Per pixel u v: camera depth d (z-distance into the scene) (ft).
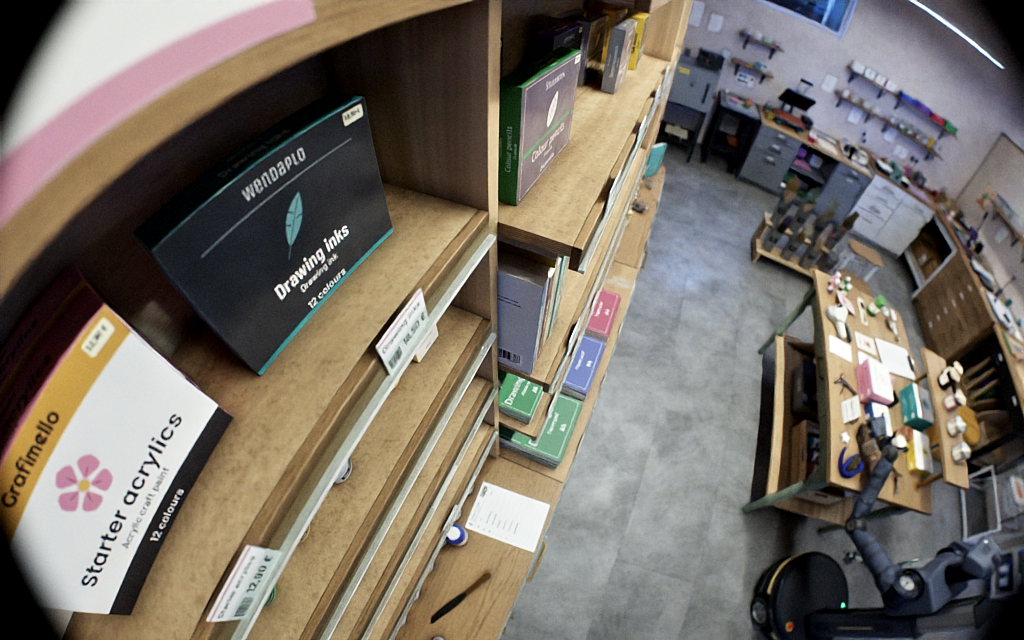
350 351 0.898
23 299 0.365
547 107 1.291
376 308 0.980
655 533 5.705
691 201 11.360
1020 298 5.706
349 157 0.845
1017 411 4.311
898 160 9.975
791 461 5.569
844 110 10.017
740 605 4.874
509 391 3.029
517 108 1.095
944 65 6.439
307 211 0.795
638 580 5.233
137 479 0.486
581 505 5.981
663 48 2.960
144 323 0.720
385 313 0.972
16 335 0.324
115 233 0.571
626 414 7.014
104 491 0.404
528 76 1.100
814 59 9.323
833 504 5.112
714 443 6.700
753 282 9.383
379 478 1.292
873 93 8.903
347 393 0.831
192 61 0.228
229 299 0.669
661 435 6.782
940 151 8.577
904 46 7.002
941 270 8.250
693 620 4.785
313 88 0.992
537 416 3.030
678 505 5.995
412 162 1.194
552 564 5.381
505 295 1.703
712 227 10.641
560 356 2.266
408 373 1.560
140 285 0.682
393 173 1.267
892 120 8.867
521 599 5.024
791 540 5.501
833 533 5.494
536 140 1.329
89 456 0.375
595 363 4.130
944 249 9.895
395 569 1.624
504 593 2.902
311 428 0.773
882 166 9.207
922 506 3.353
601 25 2.148
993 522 4.707
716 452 6.591
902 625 2.304
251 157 0.622
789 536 5.551
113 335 0.414
